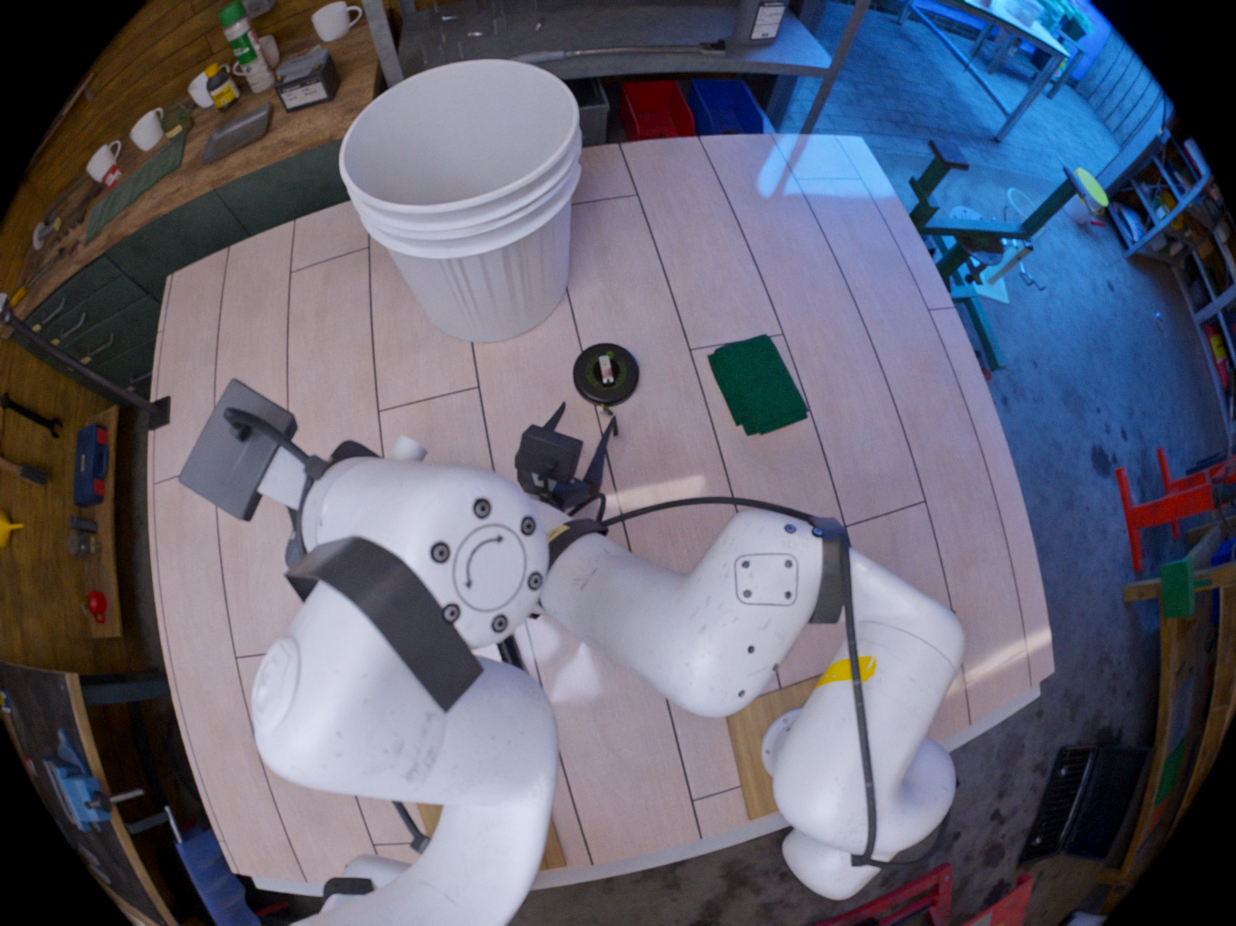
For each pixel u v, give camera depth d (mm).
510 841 208
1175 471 1738
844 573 304
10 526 703
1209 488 1097
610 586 388
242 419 219
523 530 210
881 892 1288
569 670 762
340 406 832
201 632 726
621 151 983
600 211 942
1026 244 1543
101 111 655
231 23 584
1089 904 1149
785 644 314
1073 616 1539
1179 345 1962
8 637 605
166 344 841
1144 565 1606
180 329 849
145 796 1024
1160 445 1760
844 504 841
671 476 835
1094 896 1163
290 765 147
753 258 937
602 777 726
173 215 795
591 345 852
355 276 888
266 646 734
